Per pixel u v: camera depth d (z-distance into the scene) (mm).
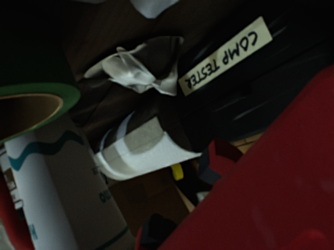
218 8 228
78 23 162
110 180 684
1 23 113
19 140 282
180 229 105
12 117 178
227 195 88
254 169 82
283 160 73
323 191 58
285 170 71
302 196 62
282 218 64
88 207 280
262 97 250
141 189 715
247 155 90
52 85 125
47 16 144
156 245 162
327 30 198
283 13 213
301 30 207
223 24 260
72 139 300
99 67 227
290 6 208
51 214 271
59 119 300
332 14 201
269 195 71
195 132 336
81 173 289
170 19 210
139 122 452
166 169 765
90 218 277
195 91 315
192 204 779
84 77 236
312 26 201
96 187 295
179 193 780
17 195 364
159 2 101
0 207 548
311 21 201
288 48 218
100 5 154
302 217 59
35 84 116
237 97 257
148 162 483
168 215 718
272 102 244
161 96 412
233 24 250
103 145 588
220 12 239
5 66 108
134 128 466
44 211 272
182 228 103
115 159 549
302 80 217
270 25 224
